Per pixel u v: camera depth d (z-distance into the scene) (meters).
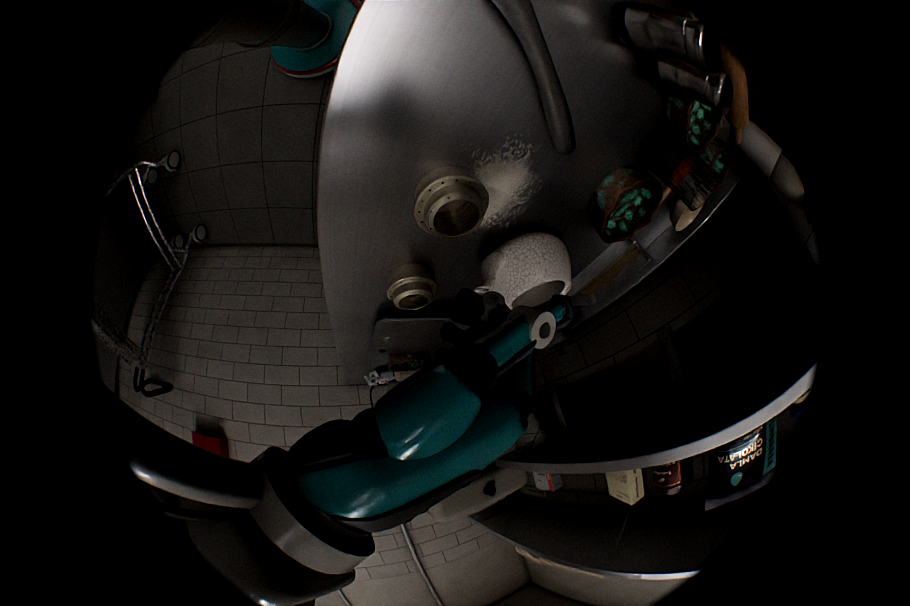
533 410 0.762
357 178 0.155
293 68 0.273
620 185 0.181
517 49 0.079
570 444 0.438
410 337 0.439
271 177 0.699
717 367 0.205
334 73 0.072
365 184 0.163
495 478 0.576
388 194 0.180
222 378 0.541
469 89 0.110
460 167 0.172
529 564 0.469
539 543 0.323
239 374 0.612
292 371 0.778
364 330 0.410
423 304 0.296
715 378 0.204
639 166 0.185
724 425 0.080
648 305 0.413
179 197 0.371
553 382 0.694
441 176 0.153
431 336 0.462
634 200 0.237
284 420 0.634
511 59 0.087
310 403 0.743
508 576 0.417
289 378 0.752
